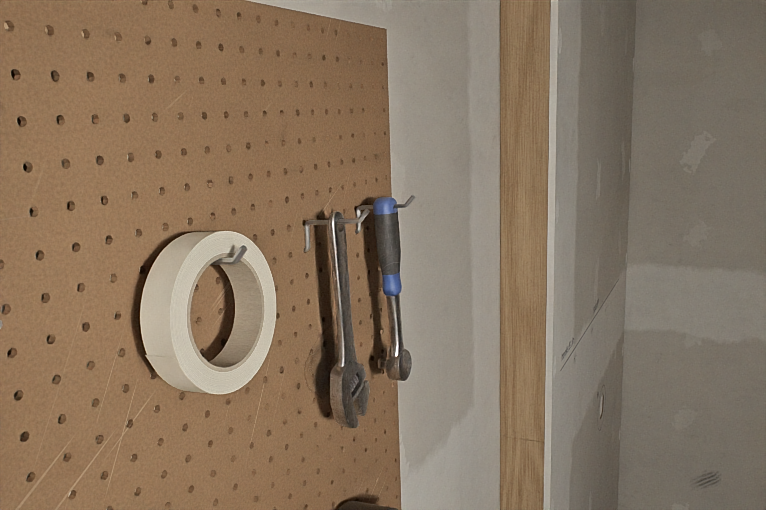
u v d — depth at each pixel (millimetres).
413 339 970
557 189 1261
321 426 704
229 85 544
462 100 1089
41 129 398
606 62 1659
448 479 1135
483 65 1170
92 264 436
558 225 1286
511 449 1382
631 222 2221
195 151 514
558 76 1216
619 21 1804
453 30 1037
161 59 478
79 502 438
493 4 1198
